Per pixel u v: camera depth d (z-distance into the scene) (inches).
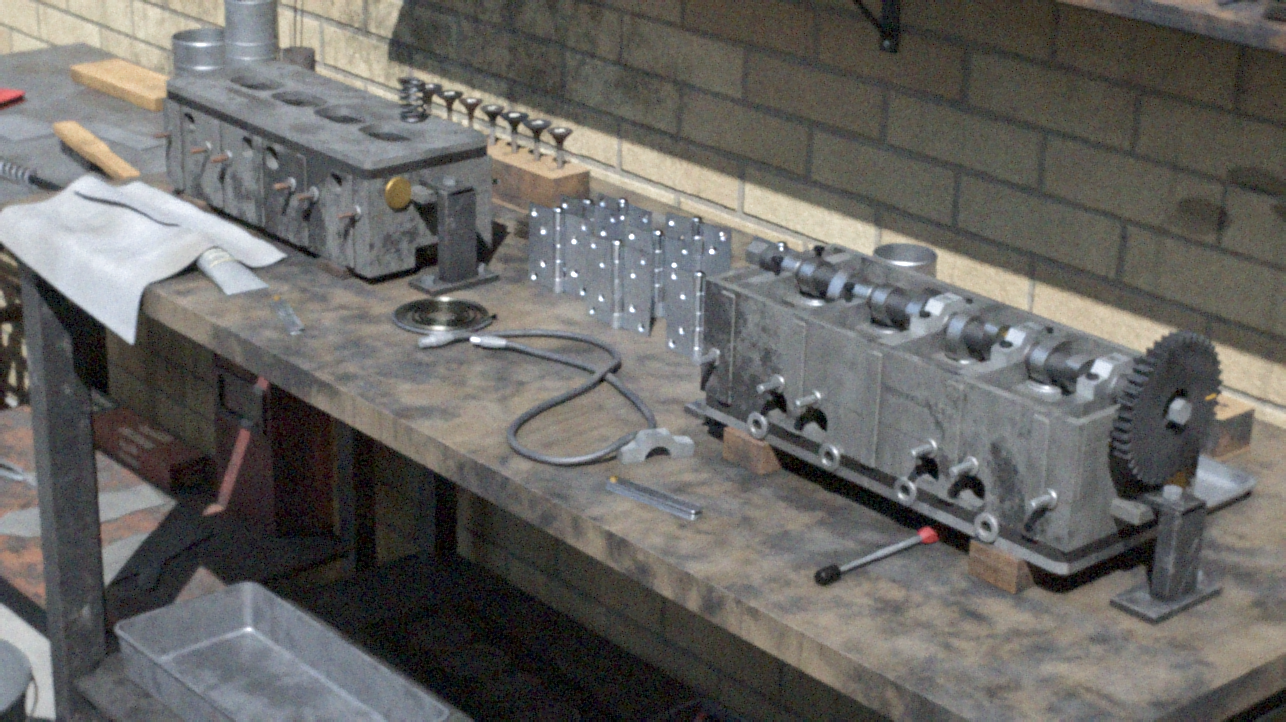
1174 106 86.47
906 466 74.20
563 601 124.16
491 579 125.10
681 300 89.28
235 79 106.43
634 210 96.28
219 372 133.24
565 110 114.47
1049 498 69.52
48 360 107.36
